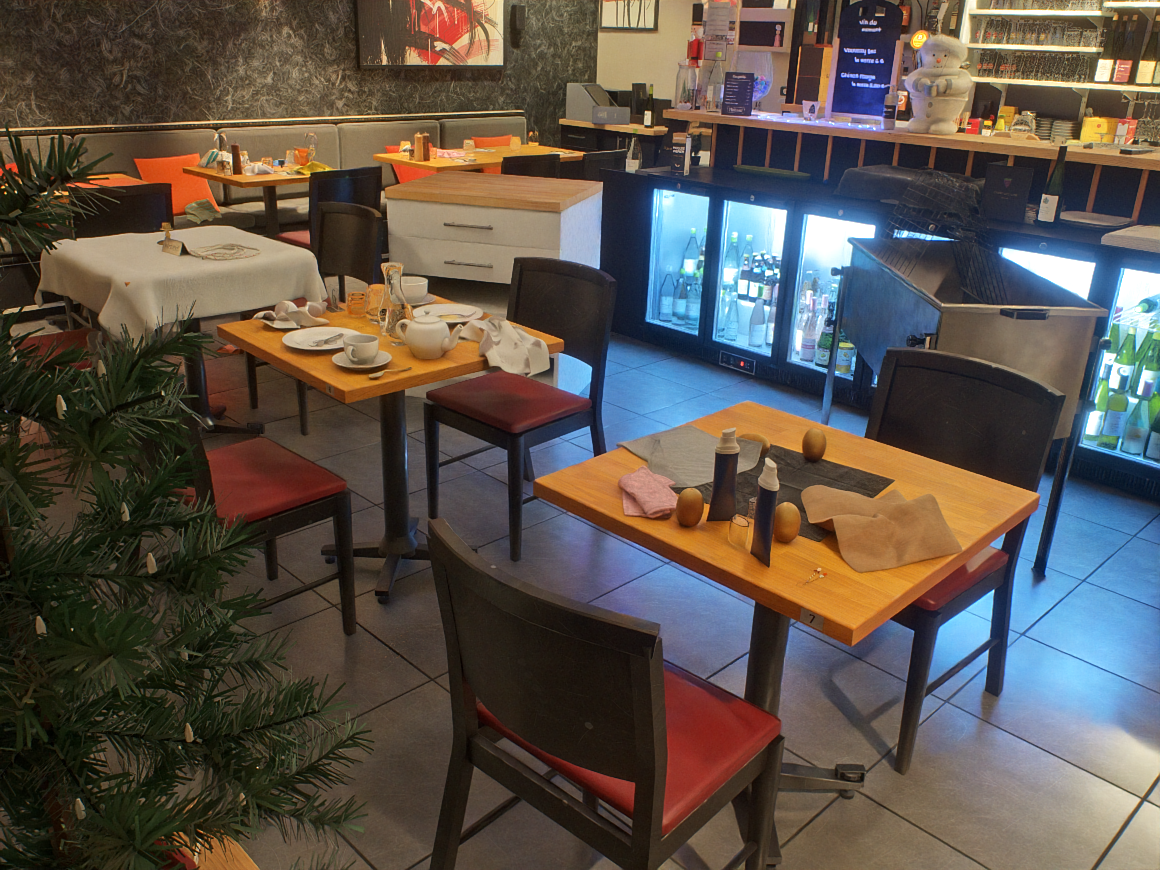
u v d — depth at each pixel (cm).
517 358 266.1
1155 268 349.7
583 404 317.4
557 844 205.6
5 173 50.3
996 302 347.8
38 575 59.7
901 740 226.1
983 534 177.4
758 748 167.6
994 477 238.5
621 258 540.6
